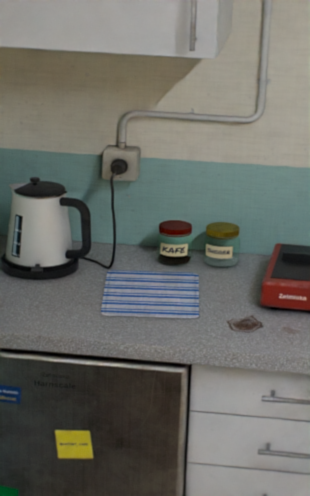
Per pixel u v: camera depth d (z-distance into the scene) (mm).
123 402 3007
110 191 3467
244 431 3036
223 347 2939
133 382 2984
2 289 3212
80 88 3373
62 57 3350
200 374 2997
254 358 2918
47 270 3276
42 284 3247
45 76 3375
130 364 2973
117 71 3343
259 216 3433
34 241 3250
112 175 3297
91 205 3489
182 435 3022
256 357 2916
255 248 3468
